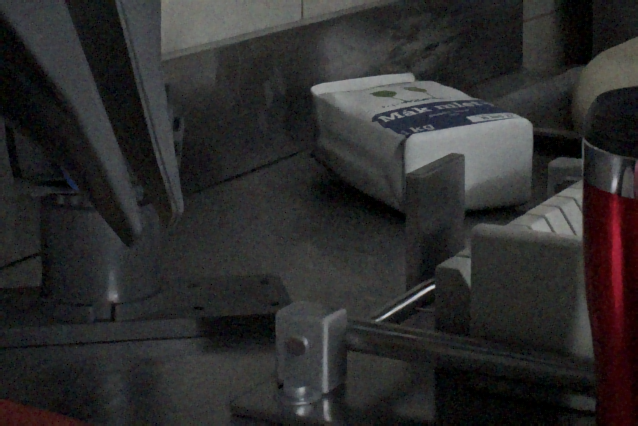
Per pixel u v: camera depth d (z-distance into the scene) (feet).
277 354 2.457
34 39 1.161
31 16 1.156
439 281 2.499
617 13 5.790
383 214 3.545
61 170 2.664
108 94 1.291
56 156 1.285
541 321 2.359
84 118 1.197
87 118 1.198
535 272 2.354
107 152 1.214
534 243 2.349
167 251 3.270
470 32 5.075
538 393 2.376
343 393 2.432
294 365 2.443
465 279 2.478
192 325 2.747
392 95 3.747
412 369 2.532
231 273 3.116
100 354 2.668
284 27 4.099
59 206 2.738
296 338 2.423
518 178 3.560
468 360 2.360
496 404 2.384
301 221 3.492
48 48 1.169
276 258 3.214
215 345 2.708
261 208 3.605
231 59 3.852
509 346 2.346
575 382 2.282
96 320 2.735
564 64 6.107
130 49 1.206
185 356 2.656
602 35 5.828
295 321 2.432
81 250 2.718
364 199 3.678
